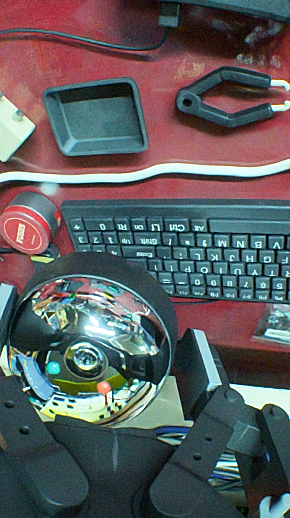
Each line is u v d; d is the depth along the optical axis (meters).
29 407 0.096
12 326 0.151
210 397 0.139
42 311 0.144
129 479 0.092
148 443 0.106
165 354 0.155
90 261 0.163
